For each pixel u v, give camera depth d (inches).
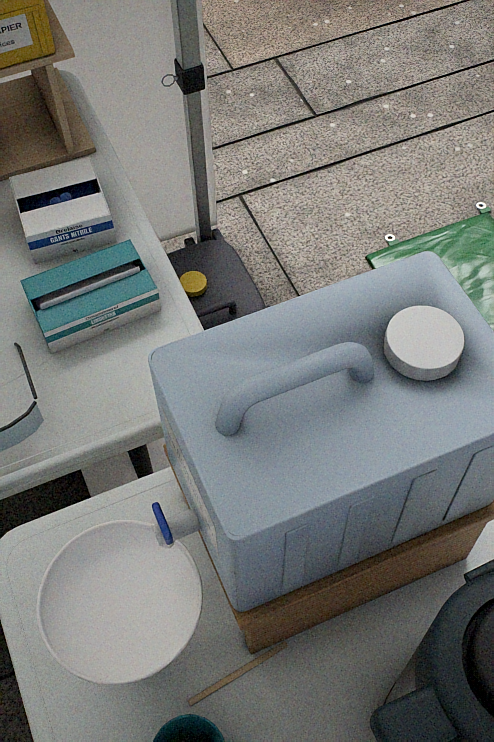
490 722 23.33
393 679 36.21
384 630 37.34
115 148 72.88
